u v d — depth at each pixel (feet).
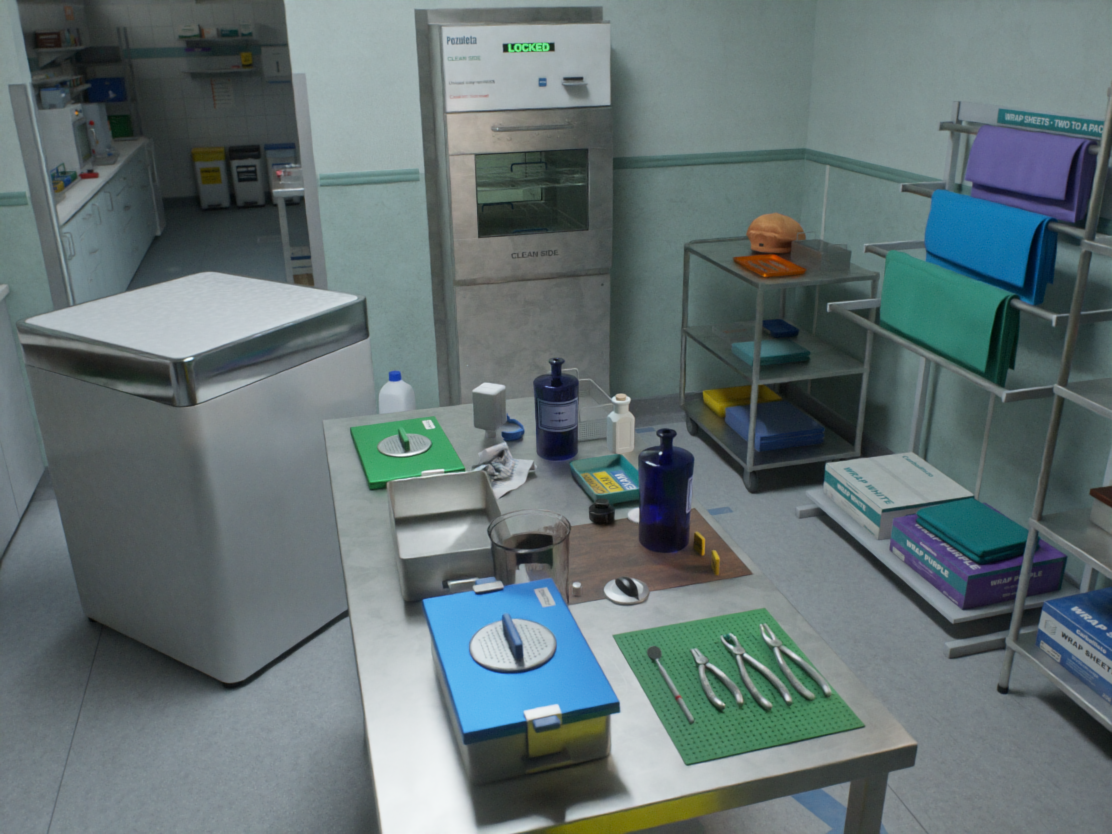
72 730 8.682
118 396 8.500
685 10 13.166
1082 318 8.410
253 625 9.160
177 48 32.234
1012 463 10.844
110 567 9.588
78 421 9.001
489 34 11.729
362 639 4.981
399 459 6.886
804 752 4.160
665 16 13.125
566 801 3.922
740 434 13.402
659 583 5.423
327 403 9.446
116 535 9.317
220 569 8.708
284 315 9.109
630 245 14.184
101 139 23.742
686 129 13.774
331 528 9.834
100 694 9.153
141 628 9.661
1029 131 9.507
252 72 33.103
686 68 13.458
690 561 5.637
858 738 4.233
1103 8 8.909
